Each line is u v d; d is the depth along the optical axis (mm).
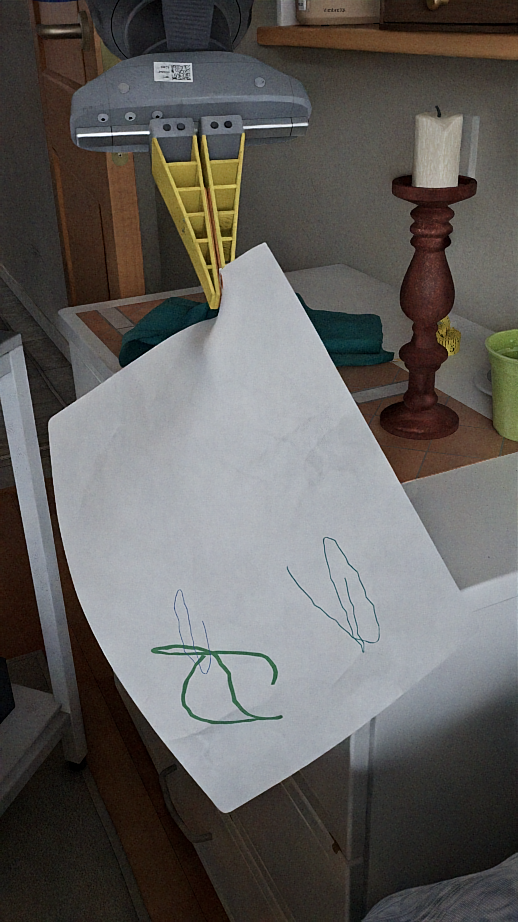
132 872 1288
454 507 717
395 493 515
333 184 1393
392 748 663
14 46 2860
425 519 702
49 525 1254
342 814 691
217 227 457
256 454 473
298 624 524
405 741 667
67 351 3137
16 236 3602
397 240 1266
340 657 544
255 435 469
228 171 475
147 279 2260
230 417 463
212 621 512
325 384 475
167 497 486
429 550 540
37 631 1797
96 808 1390
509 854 805
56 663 1350
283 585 509
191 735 548
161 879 1281
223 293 449
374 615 541
